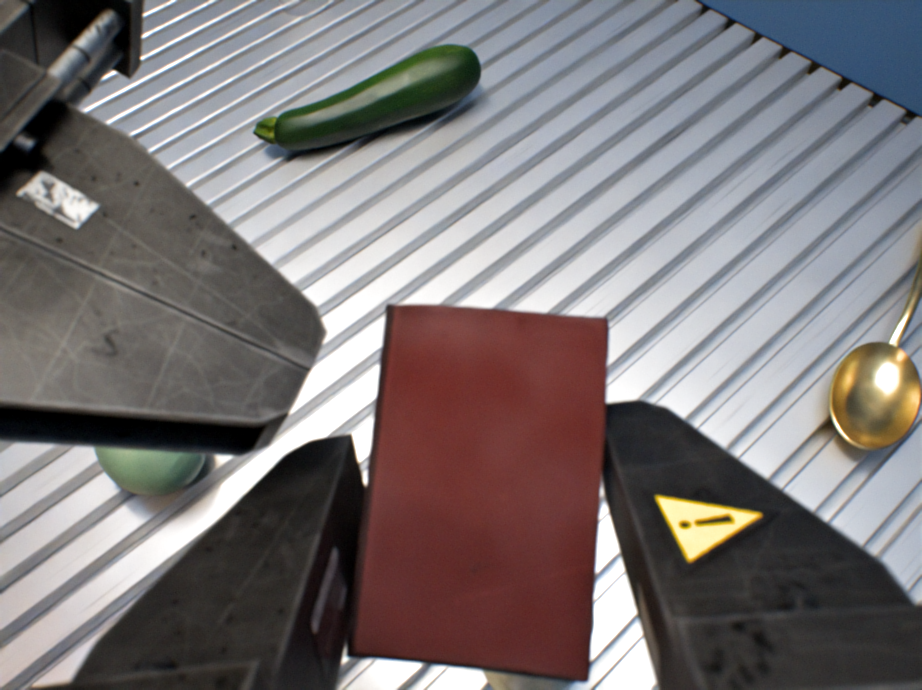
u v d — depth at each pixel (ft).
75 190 0.485
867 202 1.871
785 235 1.783
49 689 0.332
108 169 0.501
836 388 1.512
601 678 1.294
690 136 1.981
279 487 0.496
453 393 0.499
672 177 1.952
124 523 1.497
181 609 0.398
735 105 2.033
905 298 1.666
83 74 0.580
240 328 0.491
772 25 2.139
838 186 1.854
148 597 0.413
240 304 0.498
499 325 0.505
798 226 1.795
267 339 0.495
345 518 0.499
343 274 1.805
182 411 0.453
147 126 2.144
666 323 1.710
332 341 1.709
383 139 2.051
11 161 0.473
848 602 0.332
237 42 2.325
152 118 2.157
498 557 0.479
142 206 0.500
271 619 0.379
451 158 1.994
